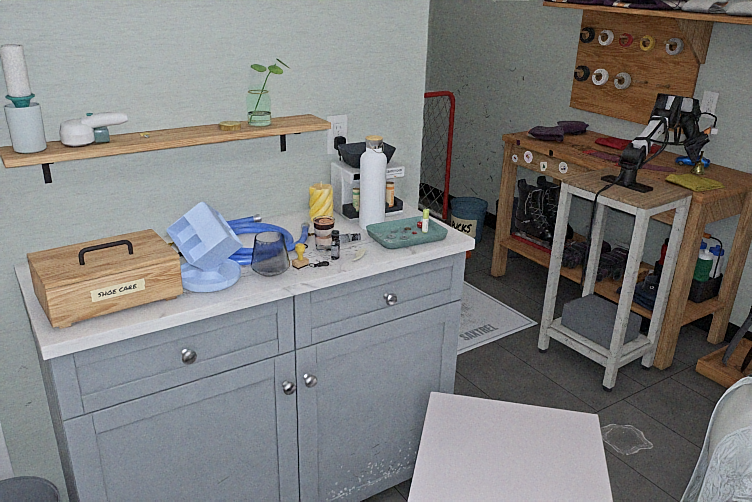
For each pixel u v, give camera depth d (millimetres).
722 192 2589
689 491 2025
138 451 1499
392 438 1970
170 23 1602
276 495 1789
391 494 2152
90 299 1334
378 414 1898
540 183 3545
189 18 1622
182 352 1460
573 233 3447
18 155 1433
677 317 2767
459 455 1695
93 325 1346
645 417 2556
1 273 1594
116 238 1488
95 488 1465
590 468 1663
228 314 1493
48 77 1500
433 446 1724
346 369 1765
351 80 1933
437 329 1907
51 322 1305
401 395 1923
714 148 2958
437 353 1944
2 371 1679
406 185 2189
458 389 2692
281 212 1963
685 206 2537
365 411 1864
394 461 2013
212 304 1440
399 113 2069
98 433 1420
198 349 1490
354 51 1905
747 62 2762
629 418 2547
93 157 1615
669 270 2651
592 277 2978
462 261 1854
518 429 1796
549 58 3650
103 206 1670
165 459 1547
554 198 3492
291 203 1970
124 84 1594
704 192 2580
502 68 3969
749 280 2944
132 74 1596
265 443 1701
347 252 1715
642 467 2299
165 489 1578
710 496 1748
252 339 1562
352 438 1874
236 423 1625
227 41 1693
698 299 2962
